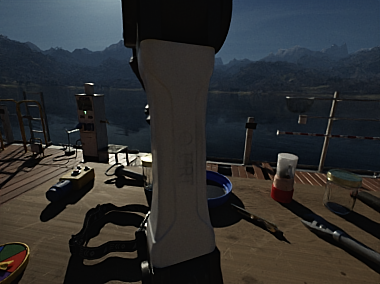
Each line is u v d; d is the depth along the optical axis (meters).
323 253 0.351
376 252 0.324
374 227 0.425
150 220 0.188
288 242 0.374
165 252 0.156
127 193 0.533
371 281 0.300
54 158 2.808
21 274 0.294
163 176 0.151
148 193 0.536
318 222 0.416
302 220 0.431
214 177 0.616
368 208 0.496
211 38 0.148
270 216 0.452
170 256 0.158
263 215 0.455
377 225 0.431
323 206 0.499
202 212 0.167
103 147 2.750
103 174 0.646
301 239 0.383
